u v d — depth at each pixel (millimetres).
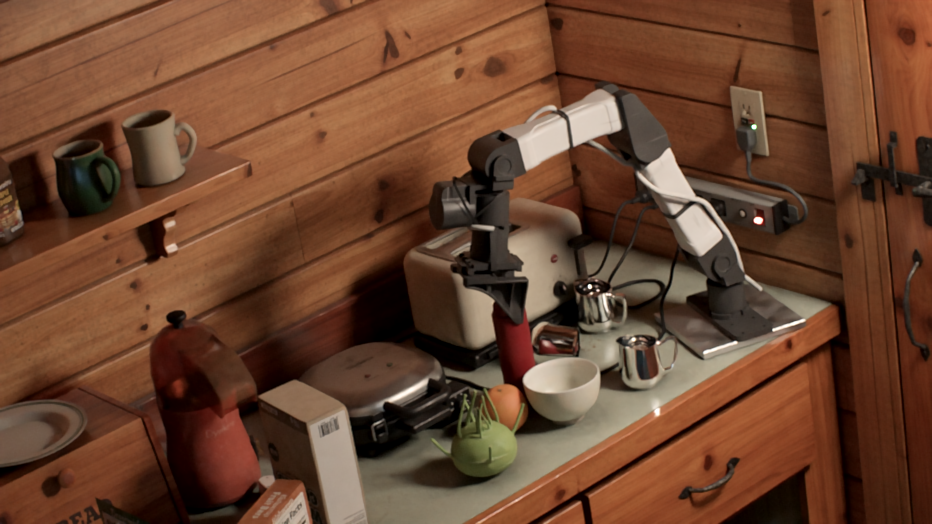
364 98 3831
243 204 3706
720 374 3609
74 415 3374
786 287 3861
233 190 3687
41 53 3399
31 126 3412
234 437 3449
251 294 3755
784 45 3657
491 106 4026
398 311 3947
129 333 3605
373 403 3509
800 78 3650
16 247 3301
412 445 3558
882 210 3591
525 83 4068
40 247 3284
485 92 4009
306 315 3839
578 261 3859
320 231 3824
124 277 3579
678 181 3620
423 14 3881
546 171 4145
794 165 3736
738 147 3814
